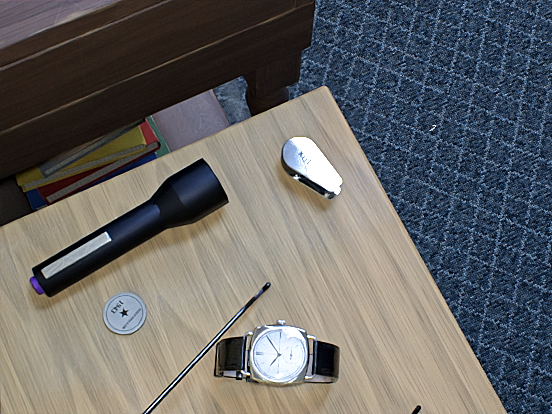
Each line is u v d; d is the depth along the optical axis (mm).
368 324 684
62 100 737
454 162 1576
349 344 680
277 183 715
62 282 669
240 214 708
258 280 693
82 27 655
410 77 1621
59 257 670
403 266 698
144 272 693
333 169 696
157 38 717
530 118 1603
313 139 727
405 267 698
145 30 698
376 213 710
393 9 1660
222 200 684
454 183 1565
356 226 707
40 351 674
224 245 700
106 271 692
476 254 1529
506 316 1500
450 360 678
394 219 709
